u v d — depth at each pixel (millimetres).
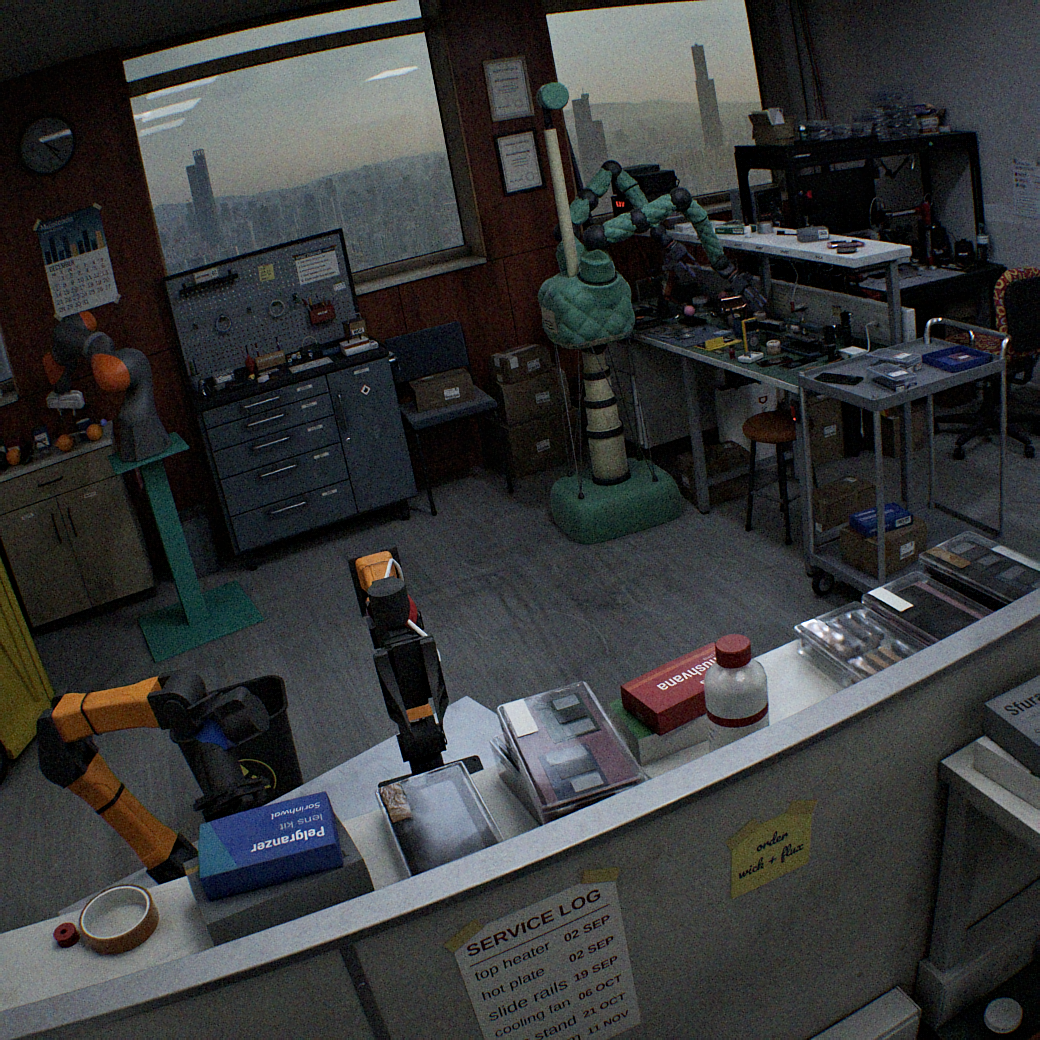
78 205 4415
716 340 4094
